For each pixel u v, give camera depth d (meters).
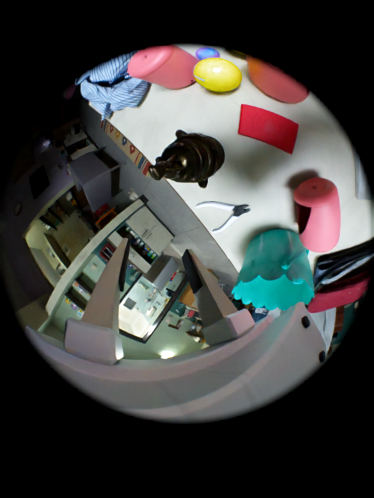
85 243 2.510
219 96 0.064
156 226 1.701
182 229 1.675
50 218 1.331
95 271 1.241
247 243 0.252
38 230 0.970
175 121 0.128
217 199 0.216
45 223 1.064
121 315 2.976
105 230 1.147
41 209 0.652
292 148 0.063
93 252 1.079
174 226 1.731
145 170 1.177
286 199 0.130
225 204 0.208
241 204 0.194
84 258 0.912
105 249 1.348
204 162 0.114
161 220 1.808
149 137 0.173
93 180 0.910
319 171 0.056
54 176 0.792
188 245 1.921
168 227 1.847
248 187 0.162
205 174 0.131
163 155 0.104
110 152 1.183
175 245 2.189
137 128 0.160
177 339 1.712
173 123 0.132
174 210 1.461
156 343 1.430
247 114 0.065
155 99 0.093
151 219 1.670
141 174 1.265
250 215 0.198
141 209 1.593
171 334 1.681
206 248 1.698
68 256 2.031
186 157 0.095
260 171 0.130
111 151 1.158
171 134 0.152
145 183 1.357
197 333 1.930
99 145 1.140
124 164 1.218
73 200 1.665
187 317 1.983
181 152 0.093
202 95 0.071
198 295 0.057
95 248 1.041
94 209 1.330
